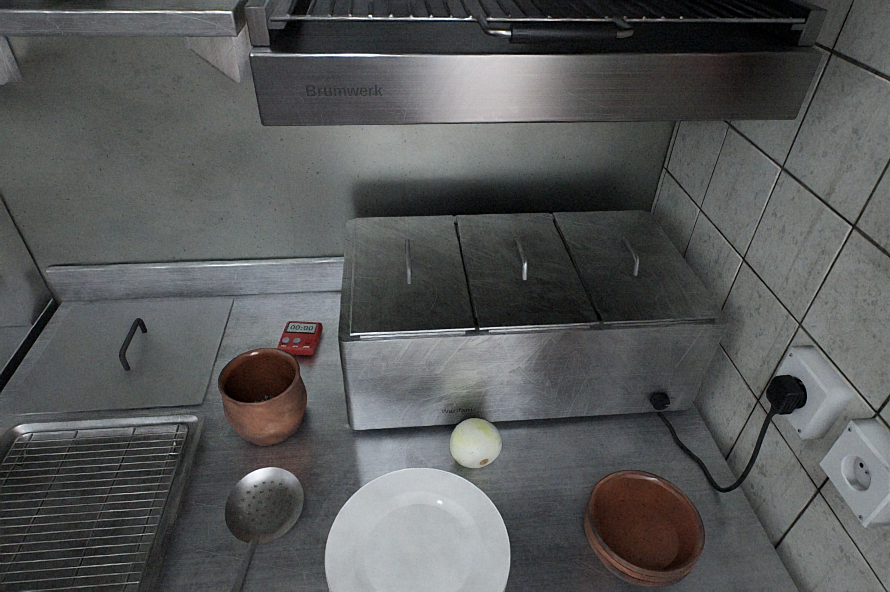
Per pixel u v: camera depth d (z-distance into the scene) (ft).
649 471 2.942
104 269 3.732
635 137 3.580
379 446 3.018
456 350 2.735
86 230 3.612
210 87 3.144
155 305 3.833
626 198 3.854
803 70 2.040
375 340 2.647
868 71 2.112
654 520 2.608
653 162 3.702
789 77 2.051
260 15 1.820
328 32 2.036
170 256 3.789
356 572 2.383
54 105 3.123
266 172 3.486
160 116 3.215
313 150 3.429
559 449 3.033
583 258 3.166
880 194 2.078
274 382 3.195
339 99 1.945
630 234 3.373
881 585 2.149
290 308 3.871
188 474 2.770
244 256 3.845
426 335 2.680
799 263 2.505
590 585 2.483
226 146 3.360
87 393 3.226
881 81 2.056
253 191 3.556
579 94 2.015
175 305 3.837
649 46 2.005
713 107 2.094
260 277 3.889
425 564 2.440
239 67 3.075
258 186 3.538
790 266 2.563
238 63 3.062
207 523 2.658
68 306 3.826
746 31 2.204
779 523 2.712
